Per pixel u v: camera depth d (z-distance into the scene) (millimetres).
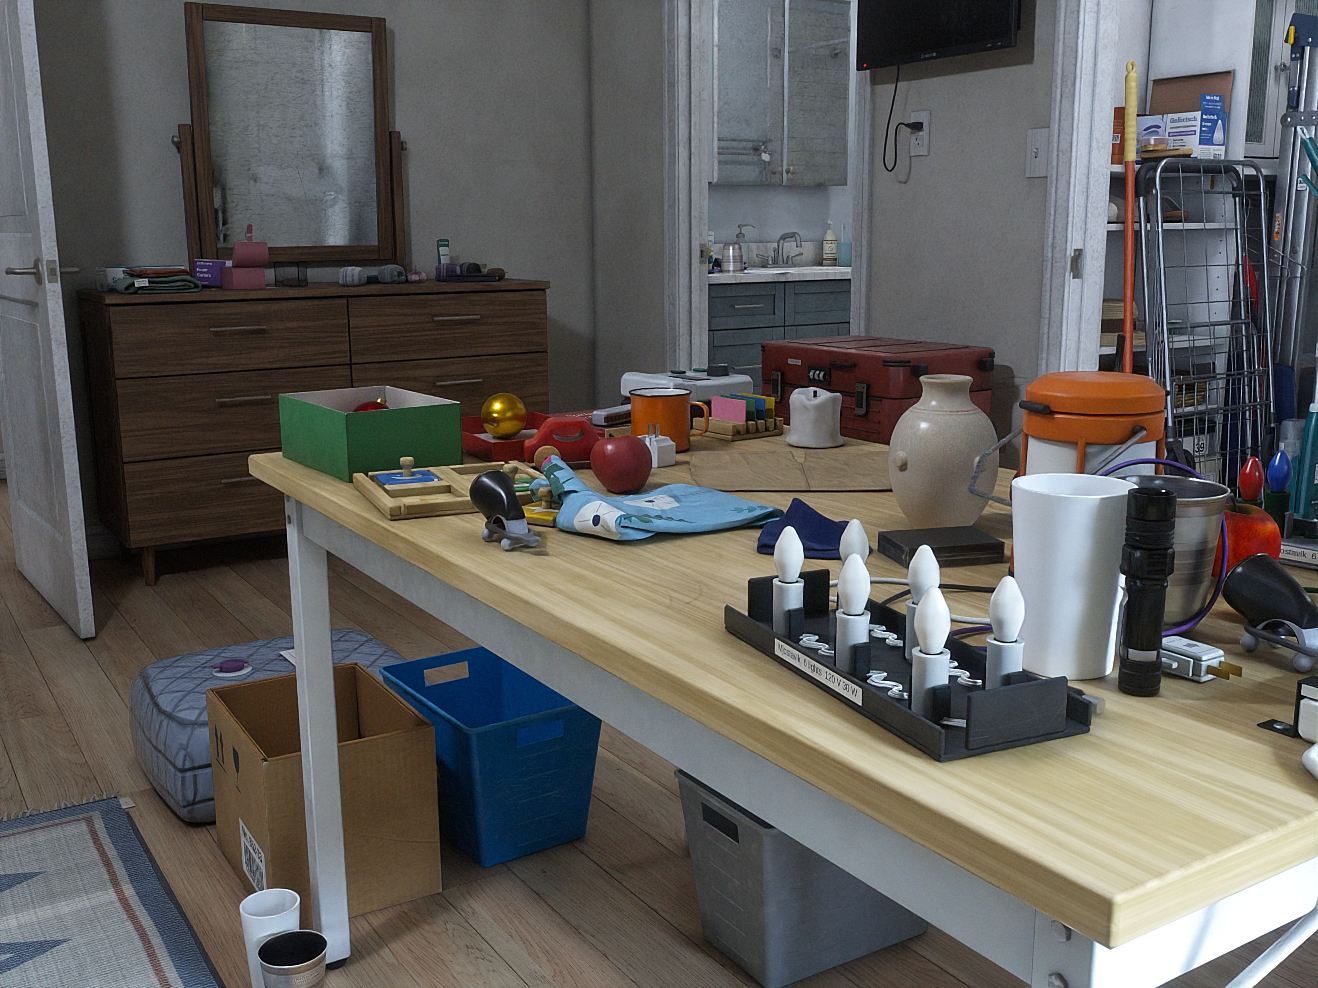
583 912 2000
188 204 4074
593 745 2197
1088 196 3055
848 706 809
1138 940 652
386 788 1983
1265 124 3633
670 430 1705
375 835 1987
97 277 3872
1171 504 796
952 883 730
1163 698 819
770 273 4738
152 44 4018
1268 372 3363
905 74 3460
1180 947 691
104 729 2750
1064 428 1008
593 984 1809
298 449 1661
